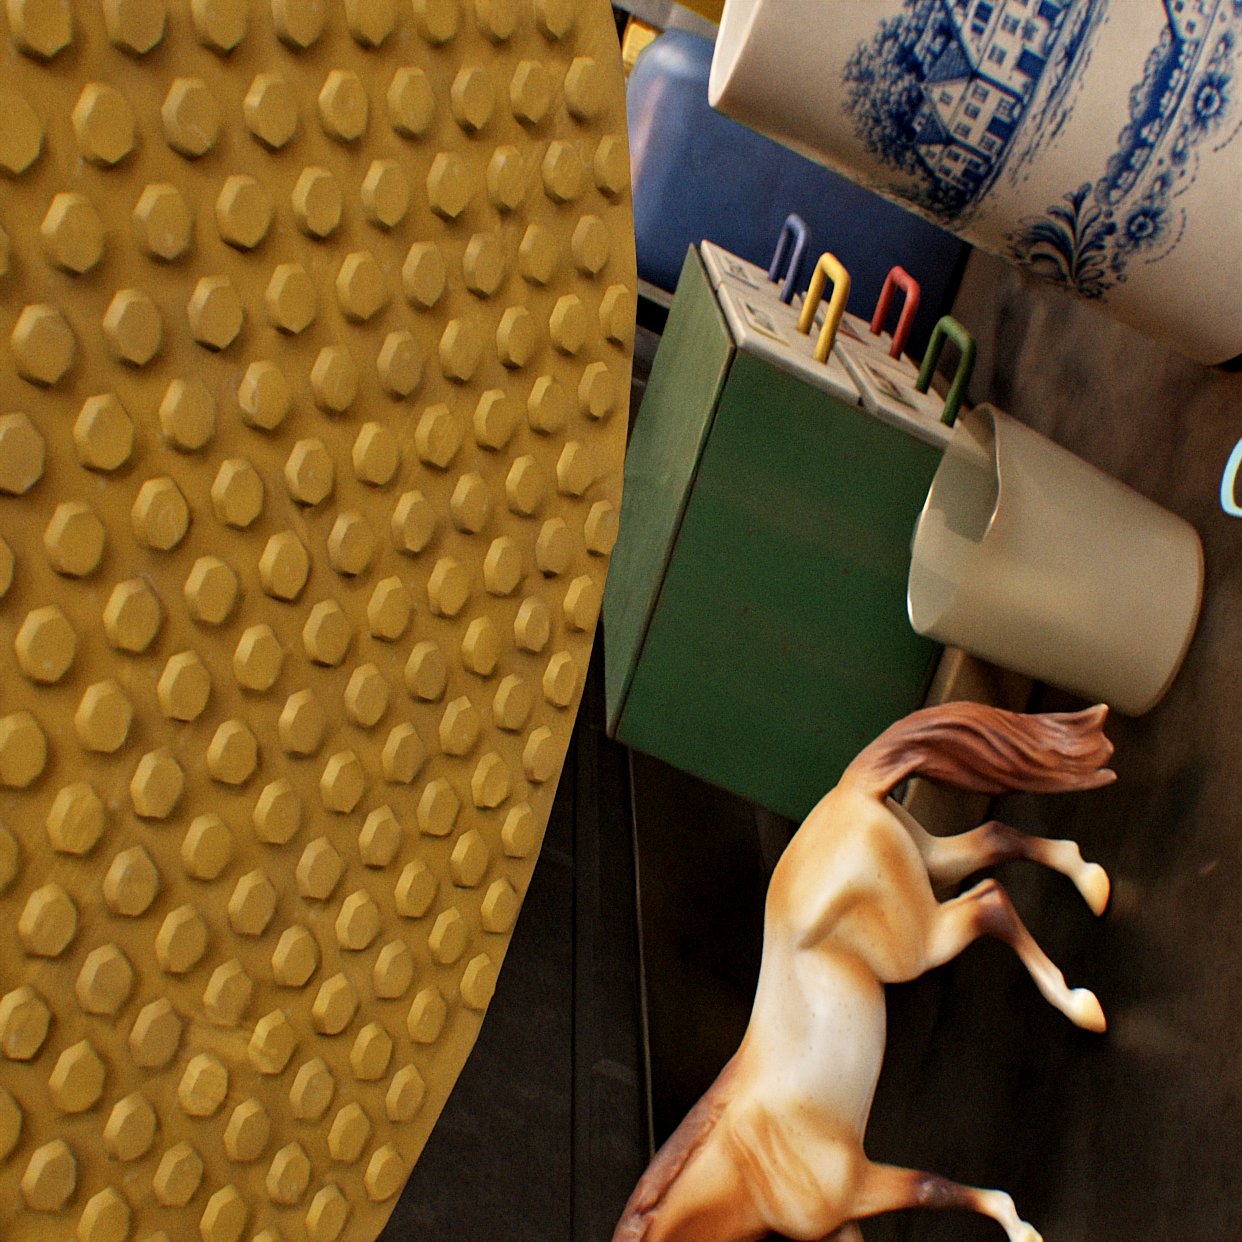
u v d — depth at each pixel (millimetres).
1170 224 544
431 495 92
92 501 75
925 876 552
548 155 94
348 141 82
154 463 77
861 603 712
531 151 93
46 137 70
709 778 730
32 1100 79
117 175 73
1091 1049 569
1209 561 581
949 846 581
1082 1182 549
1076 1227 545
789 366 690
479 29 88
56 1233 82
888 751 553
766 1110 546
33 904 77
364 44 82
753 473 695
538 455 99
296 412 84
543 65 93
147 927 83
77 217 71
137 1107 84
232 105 77
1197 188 534
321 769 90
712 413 688
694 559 704
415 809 97
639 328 2381
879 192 584
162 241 75
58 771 77
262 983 90
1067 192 544
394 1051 100
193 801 83
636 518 830
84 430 74
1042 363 809
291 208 81
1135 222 546
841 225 981
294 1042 93
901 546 706
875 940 542
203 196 77
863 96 536
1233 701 538
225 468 80
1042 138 533
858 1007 541
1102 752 543
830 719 725
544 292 96
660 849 1020
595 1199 745
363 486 88
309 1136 95
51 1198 81
